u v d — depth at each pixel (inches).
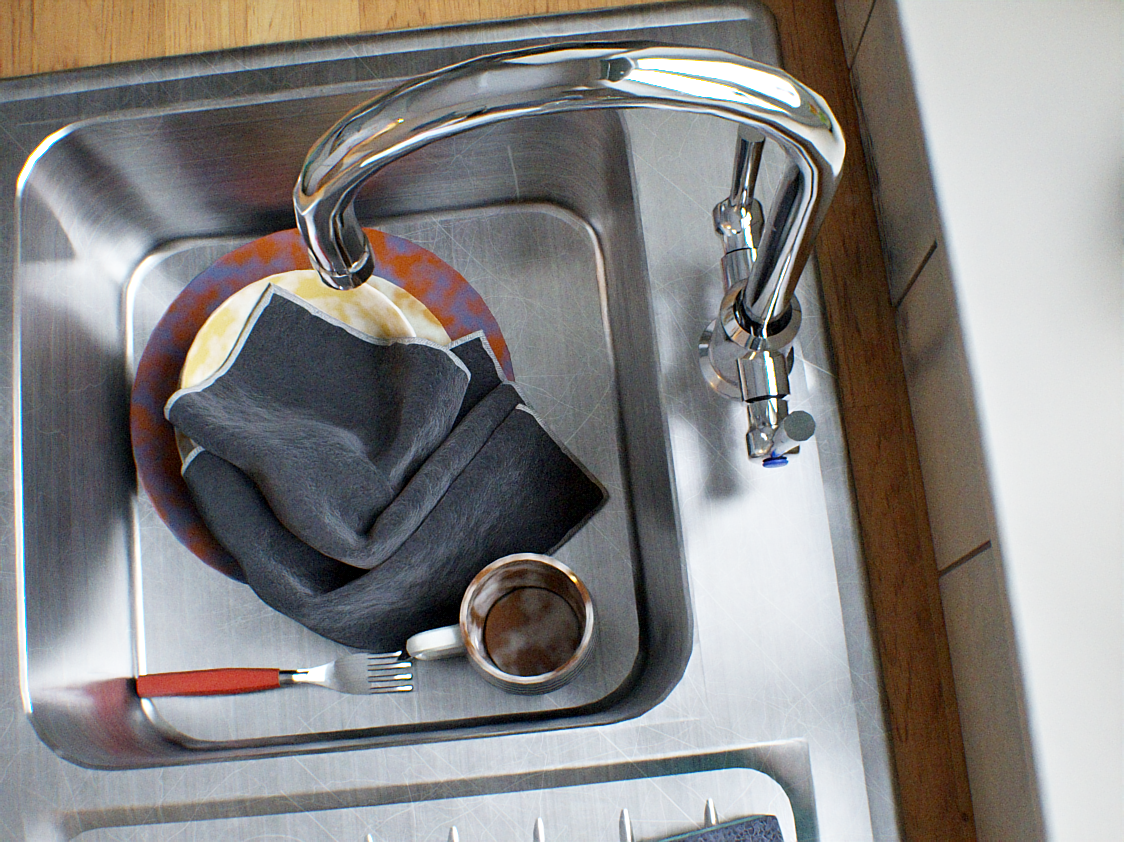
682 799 29.62
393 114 18.56
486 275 39.43
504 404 36.34
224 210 38.37
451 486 35.20
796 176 21.47
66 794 29.48
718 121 33.12
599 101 18.20
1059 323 25.75
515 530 36.65
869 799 29.31
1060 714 24.02
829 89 33.41
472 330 38.31
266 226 39.55
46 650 31.42
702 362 31.42
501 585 36.48
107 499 36.40
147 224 38.39
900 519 30.87
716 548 30.66
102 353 37.30
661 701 29.91
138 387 37.88
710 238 32.40
